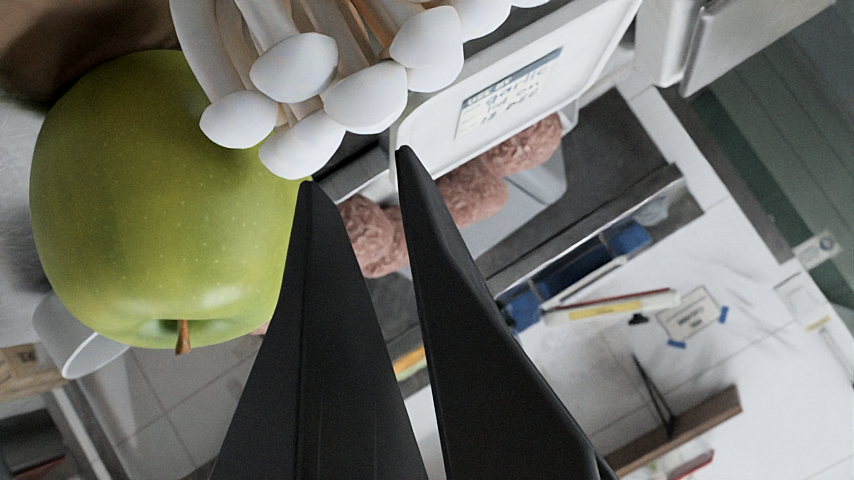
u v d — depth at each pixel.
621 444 2.362
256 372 0.157
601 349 2.374
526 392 0.133
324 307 0.166
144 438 2.809
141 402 2.811
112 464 2.760
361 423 0.168
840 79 5.614
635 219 1.891
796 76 5.786
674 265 2.315
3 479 3.996
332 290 0.171
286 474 0.143
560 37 0.326
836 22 5.617
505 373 0.137
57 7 0.246
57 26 0.254
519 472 0.127
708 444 2.295
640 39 0.577
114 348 0.471
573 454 0.125
